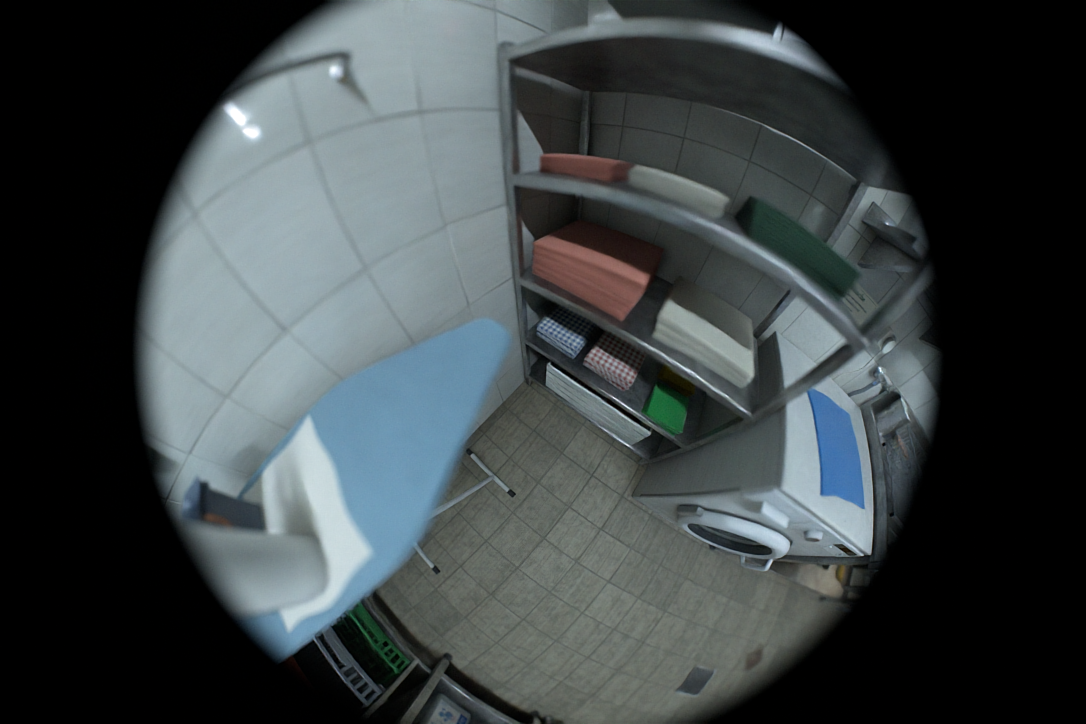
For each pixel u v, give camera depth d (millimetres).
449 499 870
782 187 234
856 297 177
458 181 355
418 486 218
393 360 341
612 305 529
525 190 511
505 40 158
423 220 353
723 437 490
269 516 124
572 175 388
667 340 478
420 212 337
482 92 238
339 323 311
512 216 497
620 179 383
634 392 751
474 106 253
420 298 455
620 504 855
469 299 594
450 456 249
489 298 663
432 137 250
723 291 555
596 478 948
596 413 935
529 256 706
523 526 807
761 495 236
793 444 231
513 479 952
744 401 376
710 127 267
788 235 171
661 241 615
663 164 432
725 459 418
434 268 443
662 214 274
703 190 245
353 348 361
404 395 299
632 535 750
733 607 350
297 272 200
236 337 133
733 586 436
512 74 212
